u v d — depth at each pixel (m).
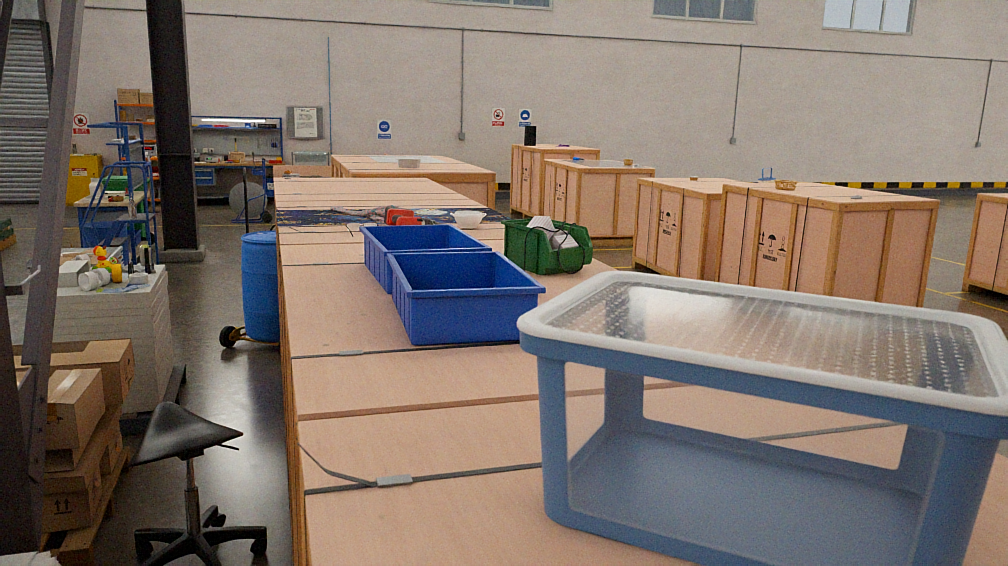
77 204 8.365
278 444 4.441
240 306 7.382
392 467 1.139
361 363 1.591
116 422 3.886
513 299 1.738
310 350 1.664
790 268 6.601
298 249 2.796
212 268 9.001
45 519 3.242
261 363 5.800
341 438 1.233
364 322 1.889
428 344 1.714
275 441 4.479
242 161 14.558
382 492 1.065
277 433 4.588
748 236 7.110
